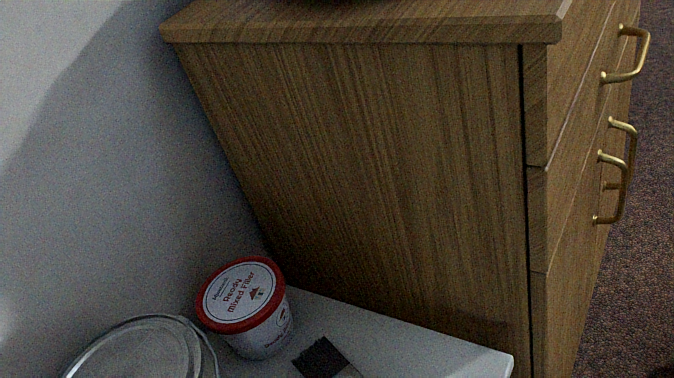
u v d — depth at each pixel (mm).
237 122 618
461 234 551
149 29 579
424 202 547
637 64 636
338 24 438
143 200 607
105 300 585
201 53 567
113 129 561
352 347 630
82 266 555
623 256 1181
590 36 525
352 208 618
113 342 521
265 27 481
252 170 671
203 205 688
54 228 523
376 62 456
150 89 592
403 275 658
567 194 560
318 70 497
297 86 526
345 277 735
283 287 618
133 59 568
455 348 594
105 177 562
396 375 588
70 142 523
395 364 598
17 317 506
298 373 622
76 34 511
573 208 614
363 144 534
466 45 402
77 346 565
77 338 563
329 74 493
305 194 647
